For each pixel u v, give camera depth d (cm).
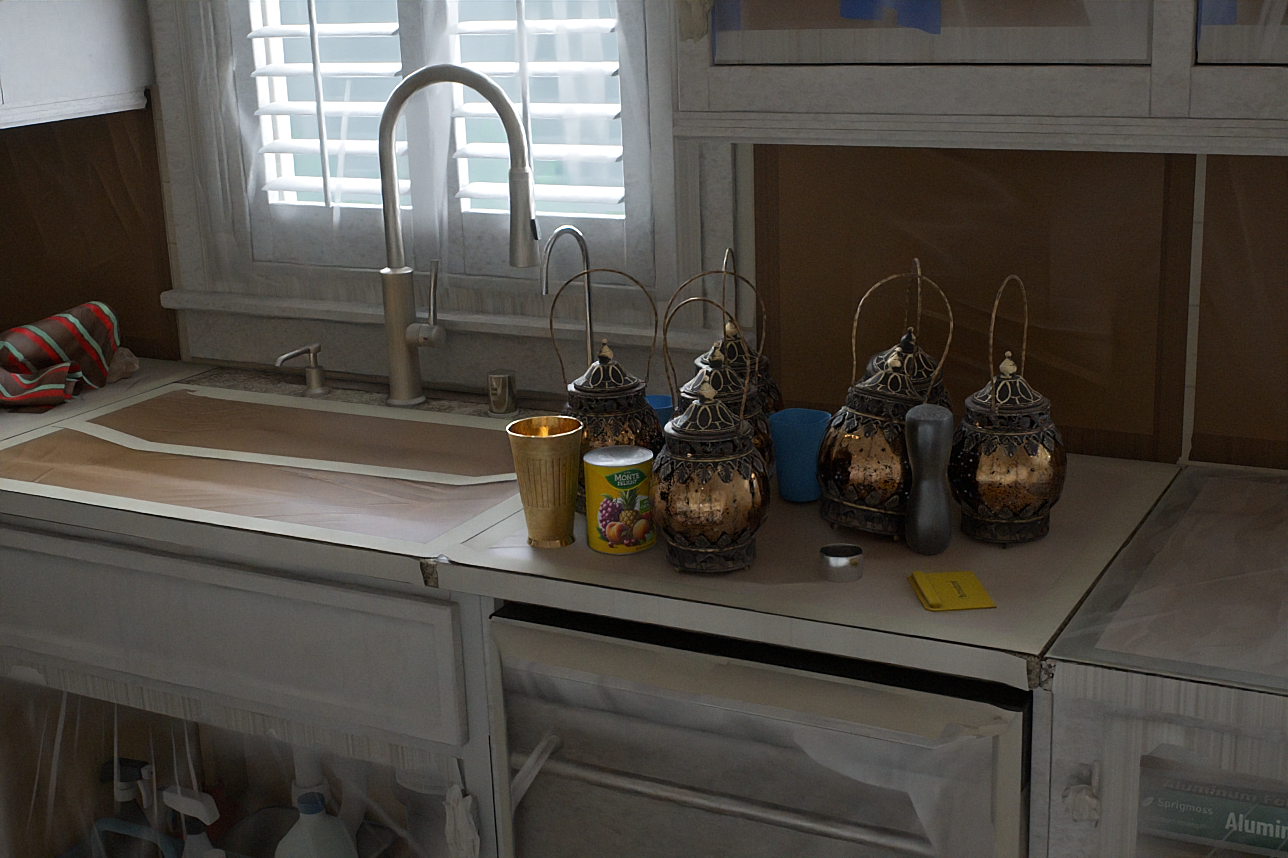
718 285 233.3
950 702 162.5
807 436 197.6
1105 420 213.1
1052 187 207.3
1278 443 203.6
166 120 272.0
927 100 180.1
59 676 229.5
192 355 283.1
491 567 184.5
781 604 171.0
